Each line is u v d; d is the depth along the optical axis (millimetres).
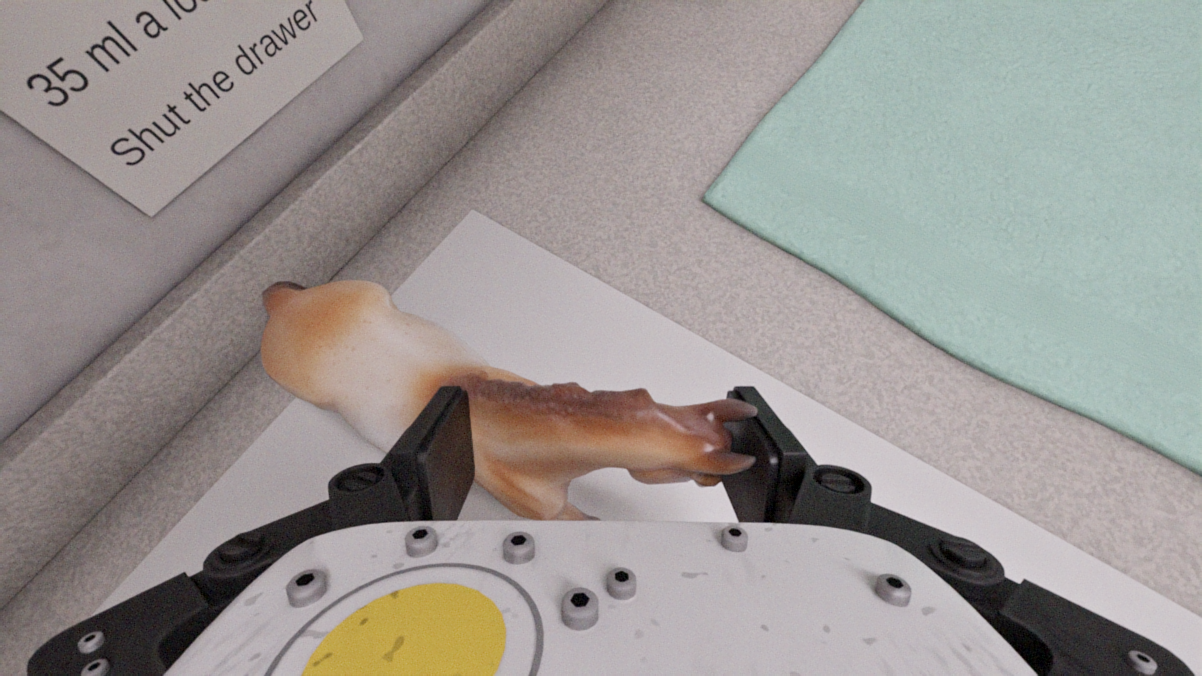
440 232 344
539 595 60
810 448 258
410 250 340
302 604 60
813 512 89
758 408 124
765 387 274
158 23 211
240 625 58
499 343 302
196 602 80
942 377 268
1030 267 284
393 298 323
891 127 336
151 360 265
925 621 57
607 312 303
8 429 243
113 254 242
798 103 351
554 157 361
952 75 349
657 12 417
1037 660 73
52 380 248
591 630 54
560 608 57
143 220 245
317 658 52
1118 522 232
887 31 372
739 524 76
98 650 72
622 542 71
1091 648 71
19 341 229
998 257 289
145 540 275
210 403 307
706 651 52
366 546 71
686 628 55
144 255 253
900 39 368
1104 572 223
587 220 335
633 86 383
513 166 362
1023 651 75
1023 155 316
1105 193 299
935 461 251
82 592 267
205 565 85
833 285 297
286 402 302
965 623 58
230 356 303
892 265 292
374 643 53
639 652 51
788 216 313
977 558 82
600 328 299
